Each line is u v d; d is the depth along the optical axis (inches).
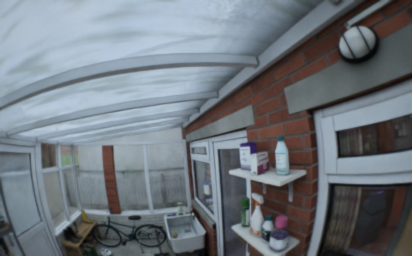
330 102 16.65
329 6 11.11
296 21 19.22
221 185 64.34
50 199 88.76
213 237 64.09
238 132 47.84
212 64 27.69
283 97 26.73
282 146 22.47
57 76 17.63
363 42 7.81
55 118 34.33
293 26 19.31
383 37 5.35
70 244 42.71
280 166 22.24
